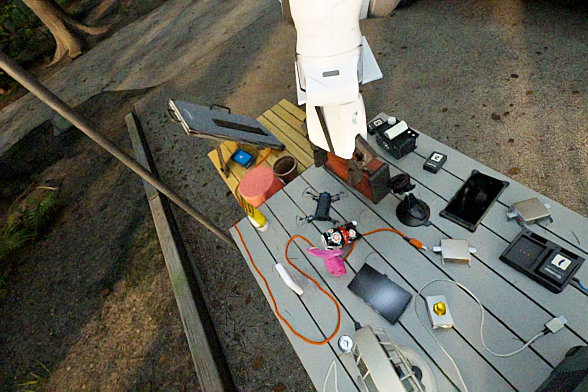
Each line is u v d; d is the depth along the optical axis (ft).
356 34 1.067
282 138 4.620
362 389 1.203
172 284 5.130
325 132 1.394
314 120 1.430
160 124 9.898
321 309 1.995
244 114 8.293
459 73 6.147
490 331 1.592
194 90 10.555
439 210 2.108
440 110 5.722
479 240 1.889
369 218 2.277
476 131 5.127
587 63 5.126
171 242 5.771
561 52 5.491
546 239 1.688
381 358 1.108
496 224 1.910
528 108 5.022
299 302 2.079
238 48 11.437
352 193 2.515
